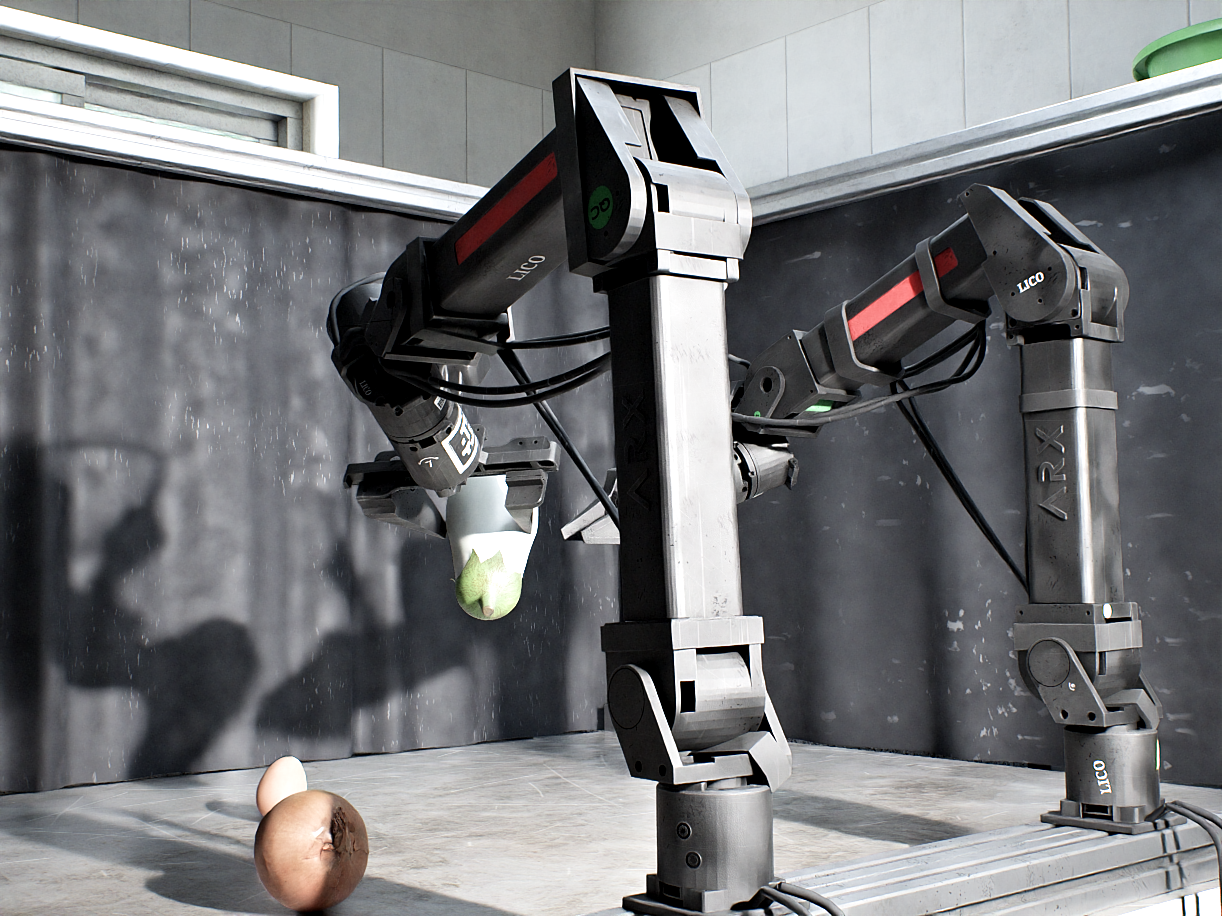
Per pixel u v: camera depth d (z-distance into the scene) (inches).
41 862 45.83
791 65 114.17
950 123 103.20
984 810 53.30
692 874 30.29
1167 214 61.36
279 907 39.18
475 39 122.43
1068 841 38.73
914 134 105.40
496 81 123.60
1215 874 41.49
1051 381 41.97
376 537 72.59
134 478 64.81
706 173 33.40
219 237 67.85
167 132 64.18
